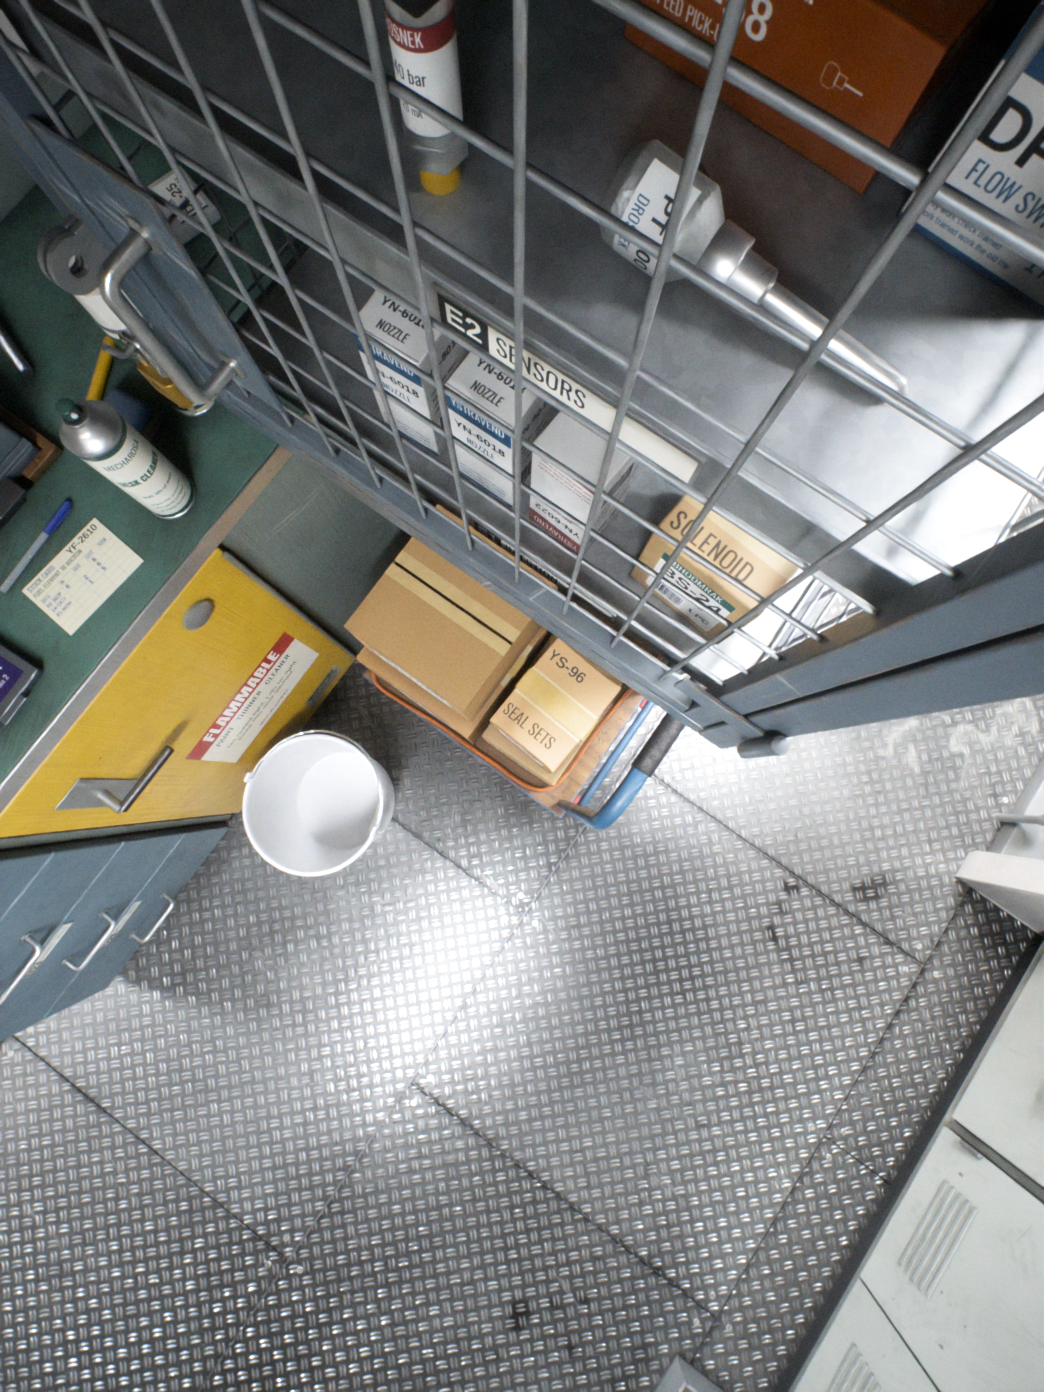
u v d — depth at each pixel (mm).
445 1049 1611
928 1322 1245
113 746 979
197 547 837
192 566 852
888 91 280
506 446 479
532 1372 1511
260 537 994
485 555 562
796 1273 1543
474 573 591
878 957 1647
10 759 795
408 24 246
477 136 188
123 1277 1535
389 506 576
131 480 737
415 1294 1533
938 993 1636
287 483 969
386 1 244
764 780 1710
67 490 846
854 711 338
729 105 327
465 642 1156
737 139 326
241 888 1664
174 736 1120
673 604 556
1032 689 229
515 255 213
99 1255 1541
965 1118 1439
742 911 1662
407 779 1705
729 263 286
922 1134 1579
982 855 1633
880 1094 1601
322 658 1491
